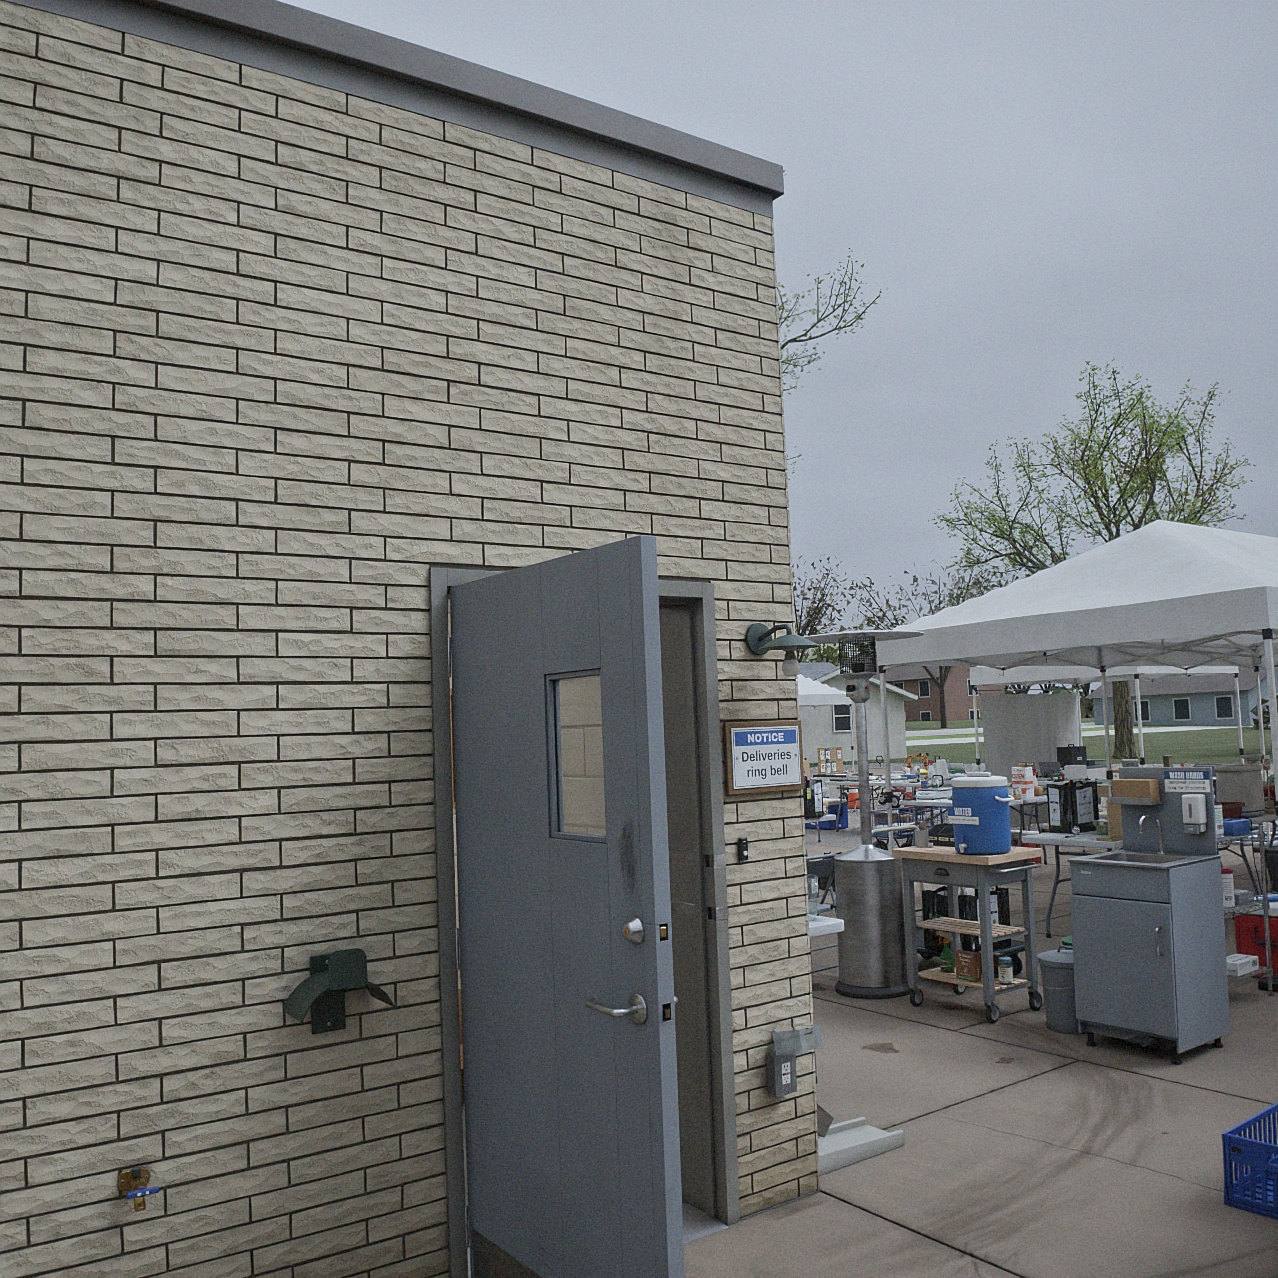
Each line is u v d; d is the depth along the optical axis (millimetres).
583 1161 2584
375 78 3196
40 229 2652
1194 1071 4804
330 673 2973
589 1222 2559
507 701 2904
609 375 3576
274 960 2820
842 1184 3817
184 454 2806
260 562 2892
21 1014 2485
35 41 2674
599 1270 2523
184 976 2693
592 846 2575
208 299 2873
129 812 2658
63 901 2558
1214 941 5119
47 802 2558
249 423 2907
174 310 2820
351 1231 2863
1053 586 8114
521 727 2844
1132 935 5070
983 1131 4247
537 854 2770
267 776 2854
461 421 3262
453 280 3287
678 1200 2349
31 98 2661
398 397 3155
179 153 2858
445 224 3298
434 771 3111
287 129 3032
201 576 2814
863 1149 4026
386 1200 2925
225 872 2783
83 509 2659
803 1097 3770
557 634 2712
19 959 2493
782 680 3893
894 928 6489
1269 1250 3138
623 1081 2460
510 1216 2853
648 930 2396
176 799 2722
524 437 3379
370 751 3017
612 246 3642
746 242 3970
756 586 3850
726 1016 3598
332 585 2998
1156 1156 3896
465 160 3345
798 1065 3770
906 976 6548
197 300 2856
